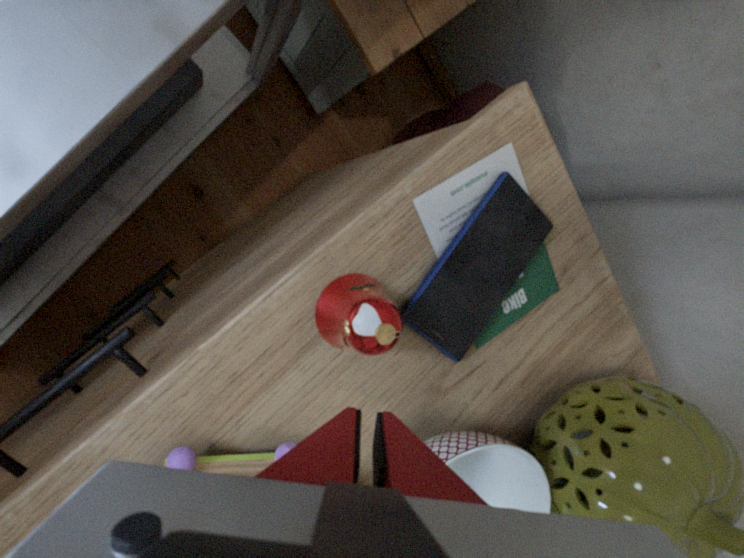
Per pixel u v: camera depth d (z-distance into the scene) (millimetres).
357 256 312
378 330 257
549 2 796
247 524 58
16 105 303
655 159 842
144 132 777
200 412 289
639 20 696
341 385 326
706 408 509
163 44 330
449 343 342
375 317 264
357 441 119
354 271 313
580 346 415
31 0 296
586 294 405
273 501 63
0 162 306
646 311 677
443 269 328
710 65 659
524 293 375
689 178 812
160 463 286
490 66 1020
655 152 832
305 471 97
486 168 337
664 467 305
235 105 906
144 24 323
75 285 974
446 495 94
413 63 1178
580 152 980
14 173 310
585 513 320
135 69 326
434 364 354
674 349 595
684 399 347
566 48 832
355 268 313
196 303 509
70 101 314
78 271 971
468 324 346
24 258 780
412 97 1195
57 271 831
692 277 676
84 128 321
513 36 910
